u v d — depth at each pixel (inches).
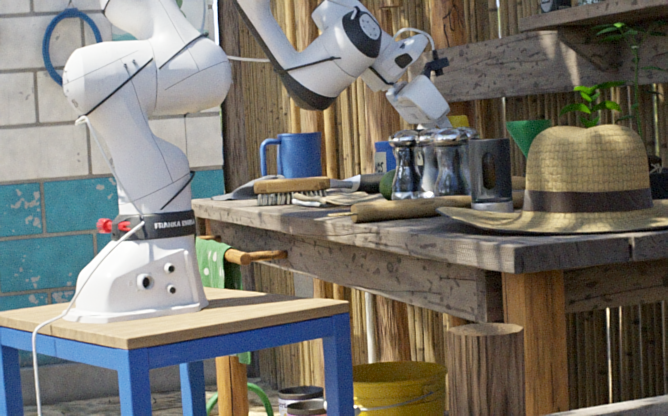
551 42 99.39
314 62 86.93
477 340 42.99
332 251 83.19
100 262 72.44
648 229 58.99
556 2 91.50
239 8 86.78
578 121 108.70
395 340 137.46
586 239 57.17
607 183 63.32
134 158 75.17
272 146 193.60
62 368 200.97
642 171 64.79
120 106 74.35
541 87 101.53
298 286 162.36
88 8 201.96
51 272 202.07
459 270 64.91
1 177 198.70
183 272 75.72
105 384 203.43
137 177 75.30
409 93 88.93
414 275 70.52
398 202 75.94
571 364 112.14
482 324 45.23
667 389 98.58
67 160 202.12
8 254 199.61
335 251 82.64
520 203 78.85
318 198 93.49
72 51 201.50
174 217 75.68
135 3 76.44
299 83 87.74
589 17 83.81
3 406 79.44
